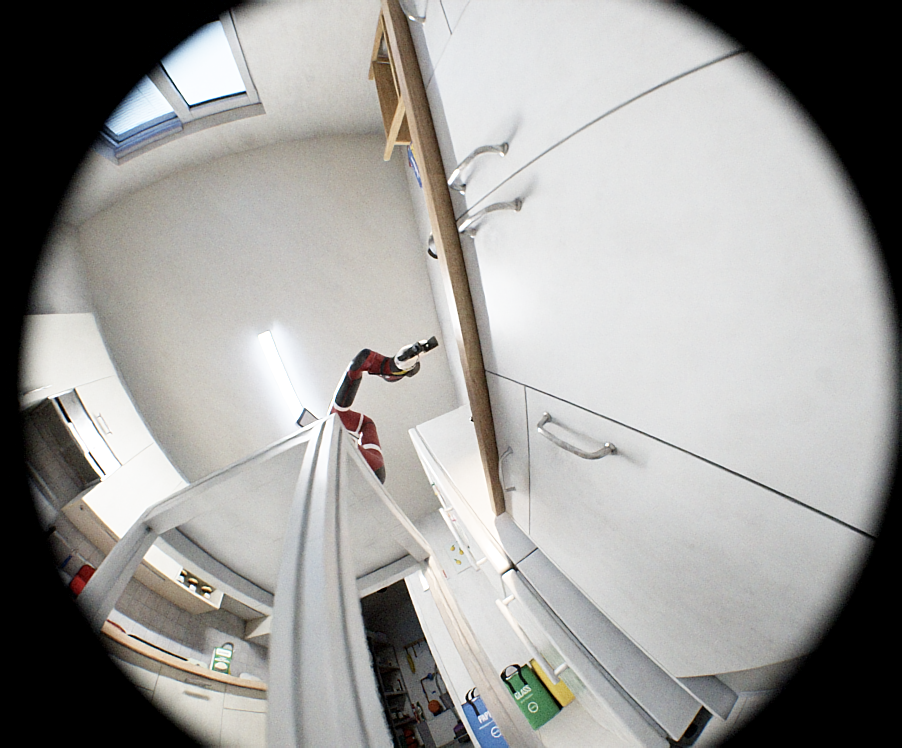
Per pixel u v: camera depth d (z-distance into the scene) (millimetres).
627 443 234
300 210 1221
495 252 329
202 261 956
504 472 633
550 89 117
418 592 1755
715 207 80
